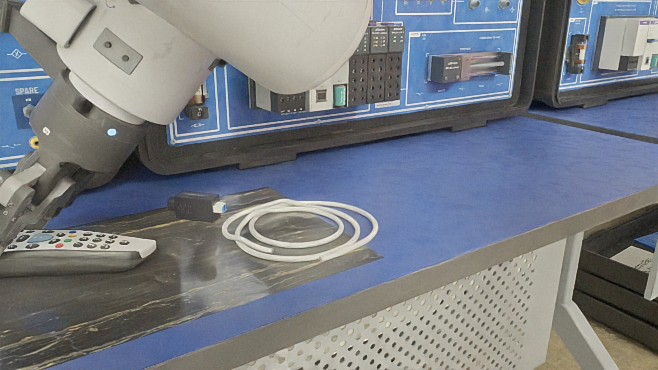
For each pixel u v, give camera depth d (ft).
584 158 2.522
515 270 2.556
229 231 1.696
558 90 3.423
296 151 2.437
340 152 2.596
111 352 1.114
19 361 1.085
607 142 2.813
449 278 1.545
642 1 3.835
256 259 1.516
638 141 2.837
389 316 2.124
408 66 2.754
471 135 2.942
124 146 1.314
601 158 2.523
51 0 1.133
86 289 1.353
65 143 1.240
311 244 1.586
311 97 2.147
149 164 2.067
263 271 1.450
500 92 3.226
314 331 1.298
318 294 1.340
